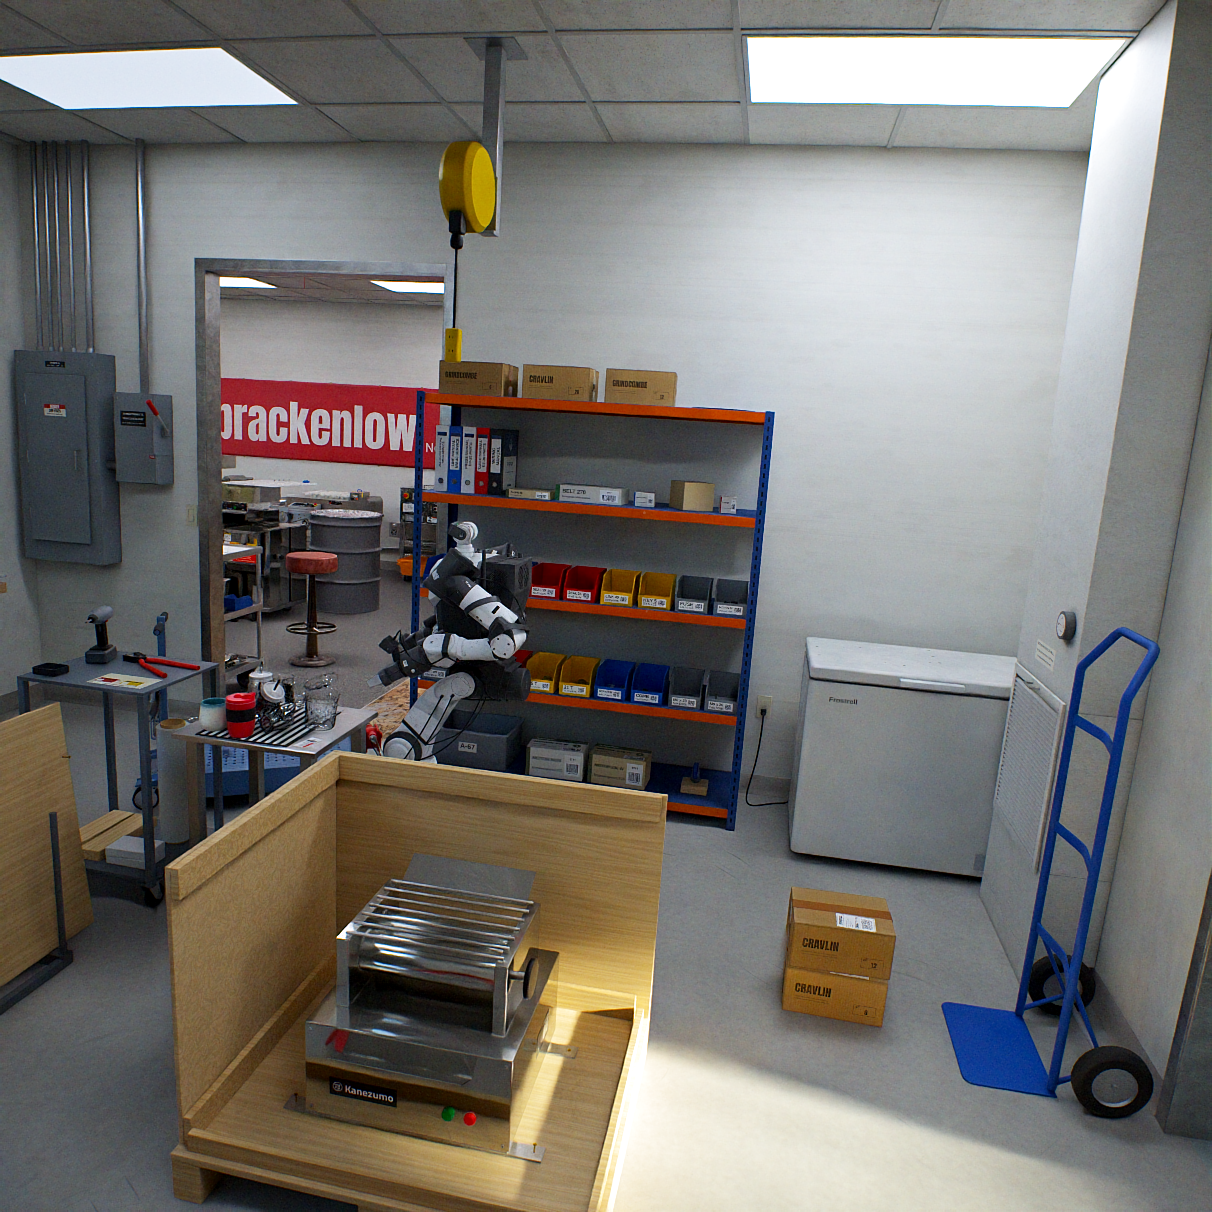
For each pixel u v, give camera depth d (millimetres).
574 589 3813
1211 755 2199
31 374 4433
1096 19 2485
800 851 3582
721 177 3822
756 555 3619
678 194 3867
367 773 2372
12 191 4396
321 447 10026
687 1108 2209
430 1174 1818
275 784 3755
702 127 3619
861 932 2547
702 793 3965
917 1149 2115
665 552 4155
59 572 4780
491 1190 1789
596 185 3922
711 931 3037
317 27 2891
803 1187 1985
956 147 3631
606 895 2328
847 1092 2298
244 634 6711
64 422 4446
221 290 9306
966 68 2862
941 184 3670
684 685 4037
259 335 9940
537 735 4433
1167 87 2312
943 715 3384
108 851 2919
